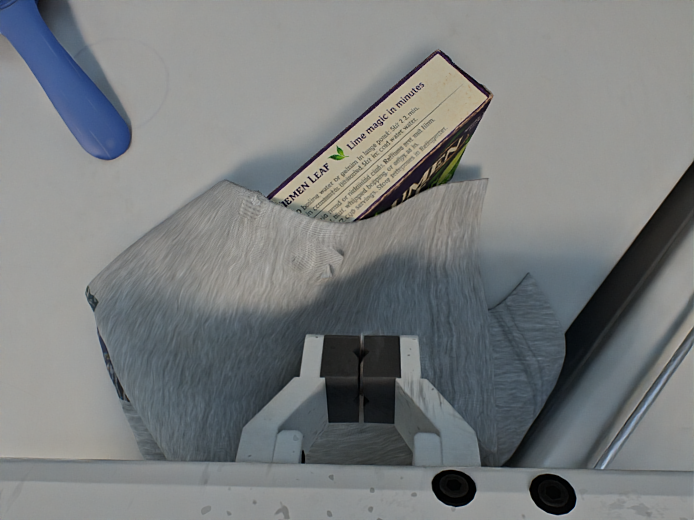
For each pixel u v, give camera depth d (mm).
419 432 131
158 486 114
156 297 215
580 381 256
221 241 202
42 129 276
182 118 278
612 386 250
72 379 248
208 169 272
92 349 251
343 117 279
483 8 294
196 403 217
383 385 148
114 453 241
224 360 209
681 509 107
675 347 254
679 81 286
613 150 276
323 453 188
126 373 221
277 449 129
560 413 251
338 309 219
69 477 116
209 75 284
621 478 113
